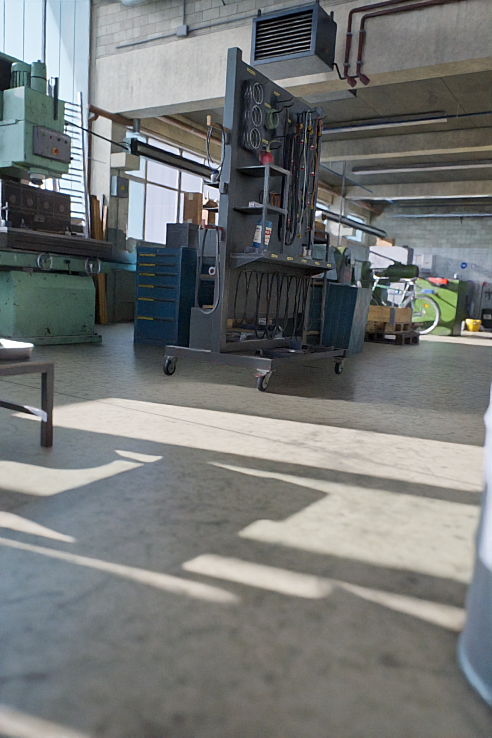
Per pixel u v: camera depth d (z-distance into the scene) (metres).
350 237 16.308
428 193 13.465
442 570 1.250
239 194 3.480
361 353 6.026
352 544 1.352
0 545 1.234
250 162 3.537
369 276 11.243
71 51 7.625
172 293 5.289
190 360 4.547
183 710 0.788
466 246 15.724
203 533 1.360
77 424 2.307
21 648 0.897
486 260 15.481
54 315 5.009
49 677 0.836
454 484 1.851
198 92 6.983
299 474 1.851
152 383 3.377
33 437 2.080
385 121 8.863
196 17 6.909
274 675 0.872
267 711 0.796
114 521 1.395
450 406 3.252
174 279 5.262
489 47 5.238
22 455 1.863
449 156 10.970
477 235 15.551
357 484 1.789
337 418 2.738
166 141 9.296
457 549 1.362
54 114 4.975
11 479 1.637
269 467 1.904
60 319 5.070
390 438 2.410
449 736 0.772
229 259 3.456
